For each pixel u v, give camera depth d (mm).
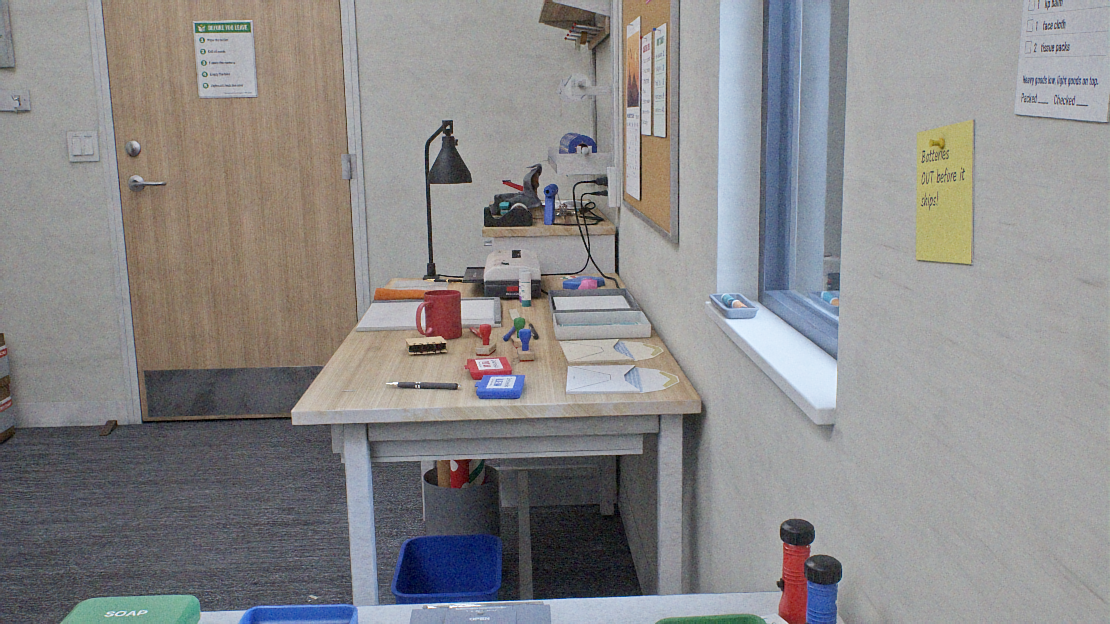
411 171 4208
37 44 4058
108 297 4254
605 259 3208
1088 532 588
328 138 4160
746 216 1636
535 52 4140
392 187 4217
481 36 4120
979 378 722
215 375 4321
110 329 4279
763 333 1409
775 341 1358
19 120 4109
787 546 942
